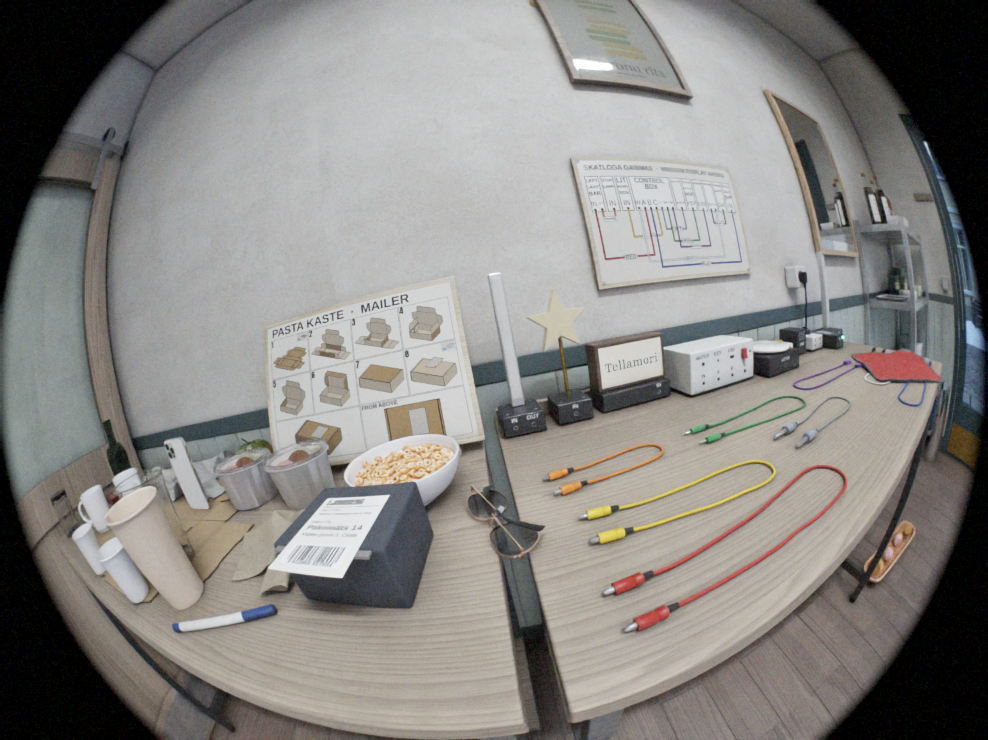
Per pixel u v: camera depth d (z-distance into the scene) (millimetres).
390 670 156
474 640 183
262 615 192
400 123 565
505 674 150
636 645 148
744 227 663
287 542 216
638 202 625
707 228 645
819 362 520
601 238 636
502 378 681
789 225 669
